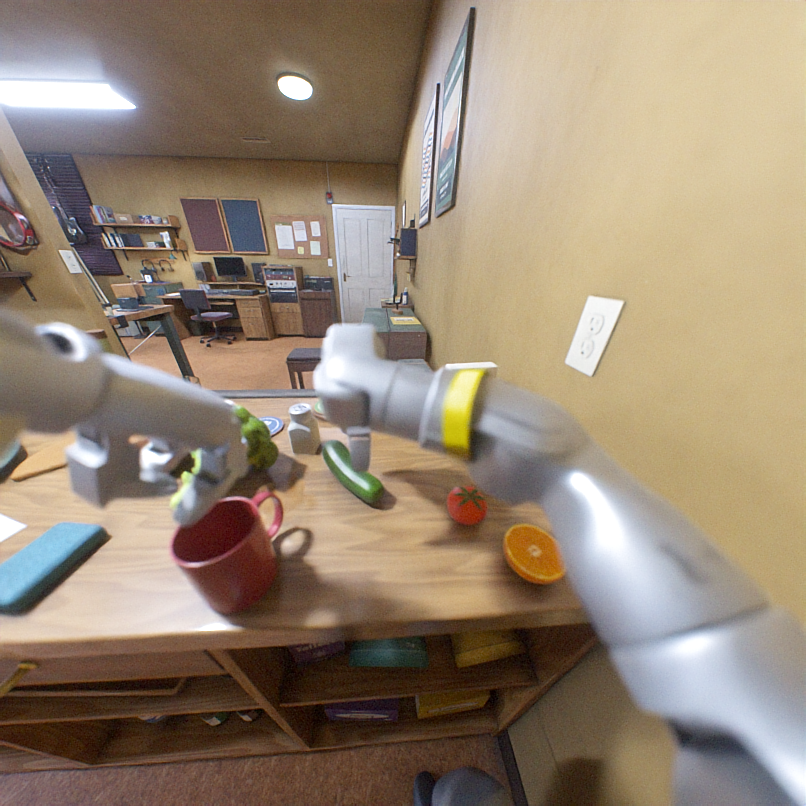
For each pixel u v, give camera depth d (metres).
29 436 0.552
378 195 4.246
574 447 0.157
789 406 0.217
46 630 0.264
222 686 0.522
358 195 4.228
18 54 1.896
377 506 0.412
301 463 0.496
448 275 1.273
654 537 0.115
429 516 0.398
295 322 4.735
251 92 2.362
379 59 1.955
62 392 0.115
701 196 0.274
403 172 3.283
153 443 0.224
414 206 2.375
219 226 4.268
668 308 0.309
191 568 0.234
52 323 1.597
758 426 0.236
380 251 4.666
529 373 0.601
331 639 0.292
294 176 4.055
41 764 0.657
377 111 2.645
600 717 0.414
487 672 0.550
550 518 0.167
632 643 0.108
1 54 1.893
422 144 1.916
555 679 0.504
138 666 0.343
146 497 0.187
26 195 1.291
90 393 0.124
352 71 2.085
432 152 1.507
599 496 0.136
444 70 1.277
